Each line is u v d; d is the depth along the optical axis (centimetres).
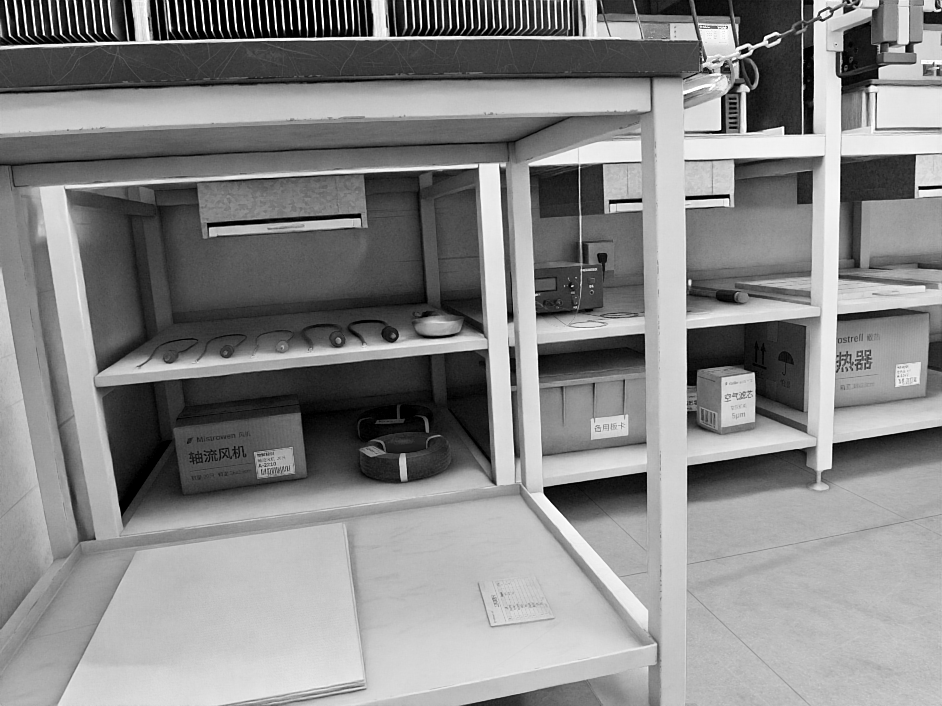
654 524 69.7
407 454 147.4
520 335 111.2
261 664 72.3
